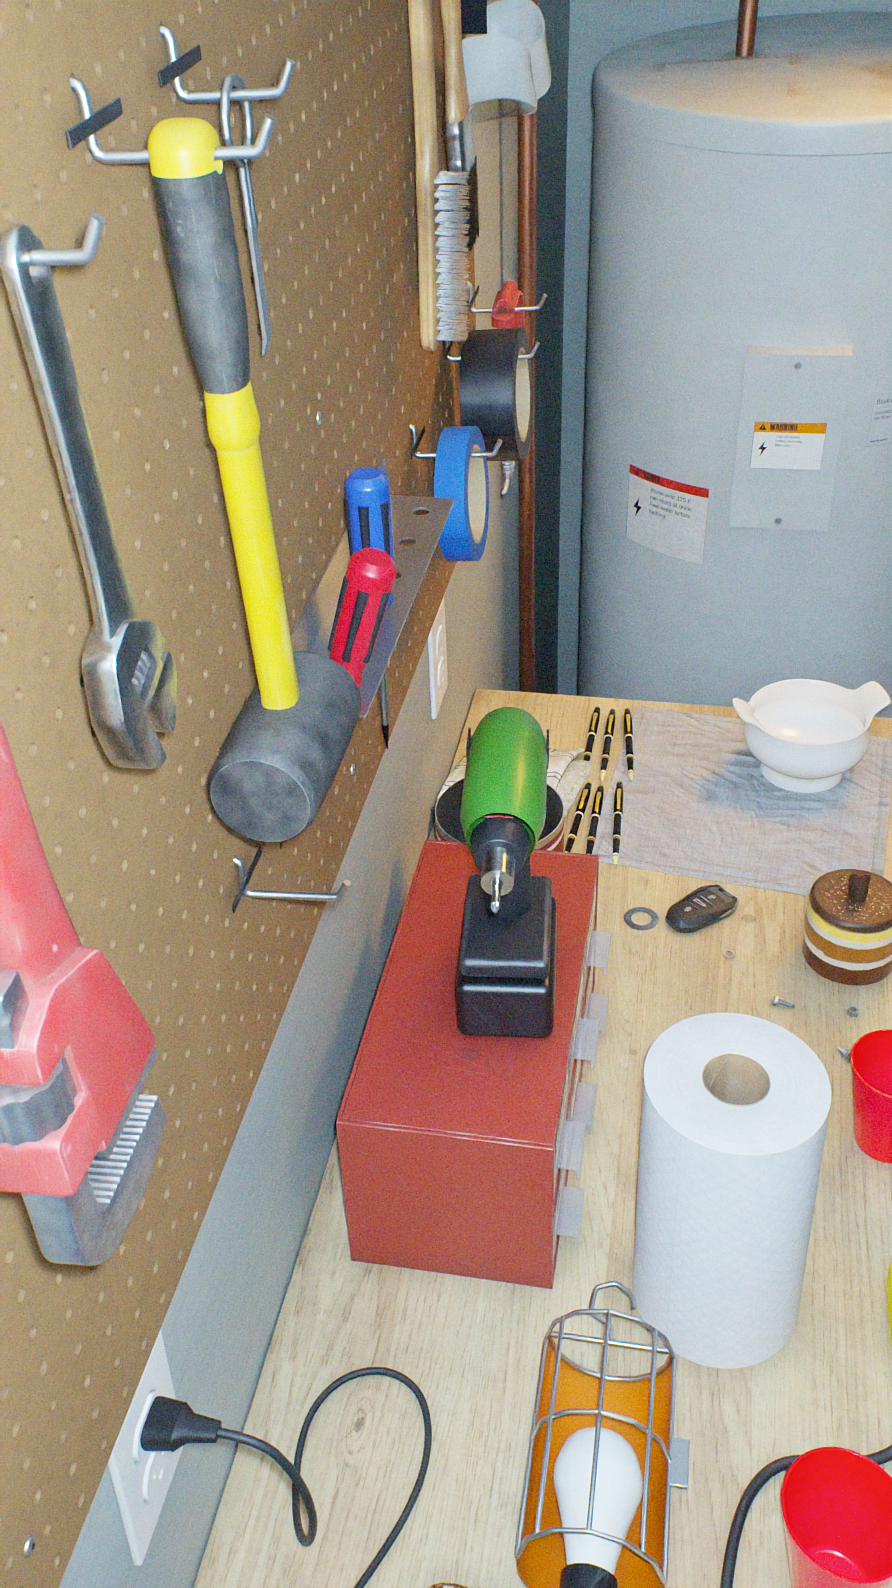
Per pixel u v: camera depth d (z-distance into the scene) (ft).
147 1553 2.876
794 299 5.620
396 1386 3.486
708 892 4.800
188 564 2.362
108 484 2.037
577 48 7.218
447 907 4.050
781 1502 2.963
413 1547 3.205
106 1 1.955
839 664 6.584
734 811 5.212
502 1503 3.270
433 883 4.135
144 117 2.088
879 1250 3.751
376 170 3.383
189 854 2.476
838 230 5.457
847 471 6.014
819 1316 3.607
